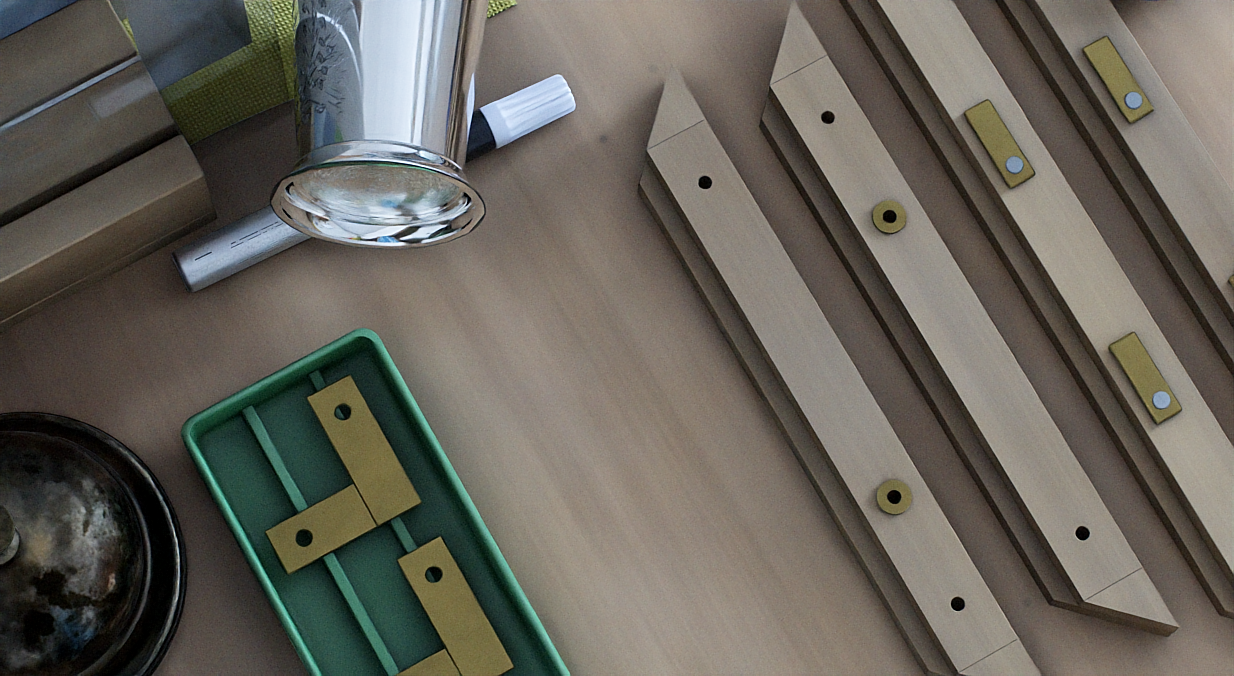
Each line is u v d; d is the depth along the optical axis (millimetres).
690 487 1022
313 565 1008
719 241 1026
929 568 998
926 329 1019
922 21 1048
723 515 1019
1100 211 1051
